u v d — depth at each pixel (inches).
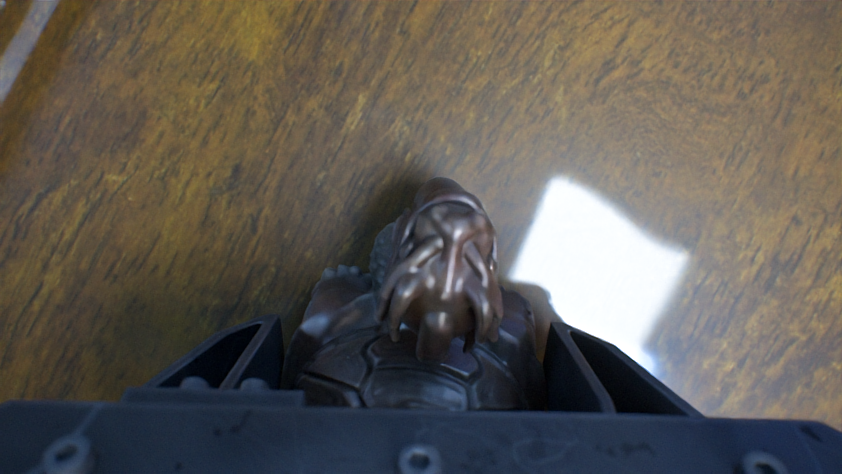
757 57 6.35
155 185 6.26
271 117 6.27
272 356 5.41
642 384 4.96
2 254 6.24
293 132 6.28
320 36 6.27
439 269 4.28
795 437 2.95
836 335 6.41
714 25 6.34
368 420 2.94
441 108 6.30
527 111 6.32
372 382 5.07
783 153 6.37
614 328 6.37
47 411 2.92
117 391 6.28
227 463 2.73
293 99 6.27
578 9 6.31
